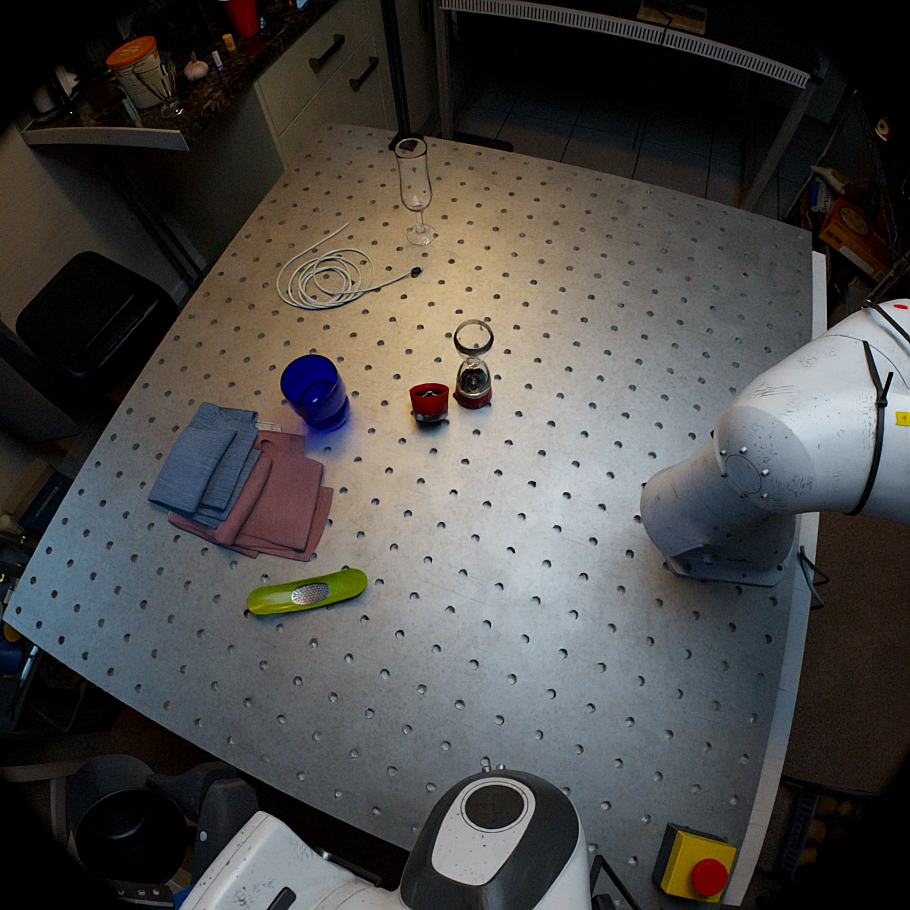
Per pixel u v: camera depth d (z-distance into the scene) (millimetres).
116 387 1107
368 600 644
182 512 683
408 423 744
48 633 640
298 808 1206
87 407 1358
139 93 910
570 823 240
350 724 586
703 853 465
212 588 659
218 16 1054
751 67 1243
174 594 658
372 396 765
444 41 1569
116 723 1299
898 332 323
